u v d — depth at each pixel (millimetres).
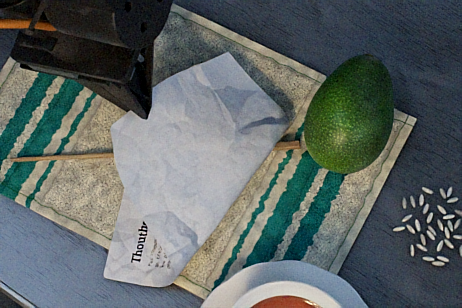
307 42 1104
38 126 1072
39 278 1034
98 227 1044
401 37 1106
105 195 1053
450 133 1078
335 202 1053
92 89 971
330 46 1103
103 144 1067
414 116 1083
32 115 1075
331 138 1007
